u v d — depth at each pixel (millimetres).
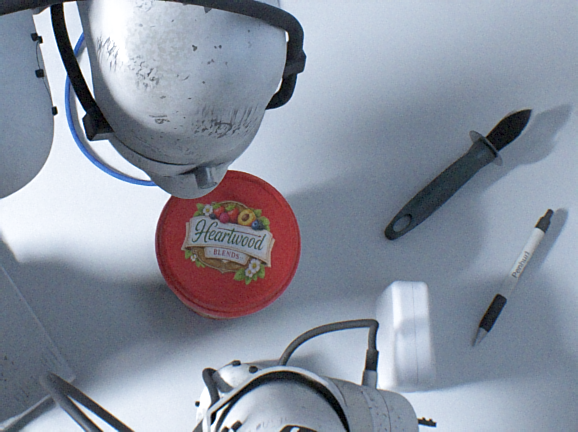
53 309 928
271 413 552
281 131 991
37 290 933
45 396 891
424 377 840
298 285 942
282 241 843
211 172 465
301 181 975
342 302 938
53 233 951
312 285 943
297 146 986
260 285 830
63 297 932
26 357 901
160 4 390
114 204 962
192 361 917
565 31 1035
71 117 985
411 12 1037
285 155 983
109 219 957
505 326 936
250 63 393
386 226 963
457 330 933
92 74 432
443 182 956
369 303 939
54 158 975
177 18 388
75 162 974
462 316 938
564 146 995
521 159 989
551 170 986
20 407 887
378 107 1002
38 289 934
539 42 1030
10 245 946
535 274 953
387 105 1003
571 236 966
